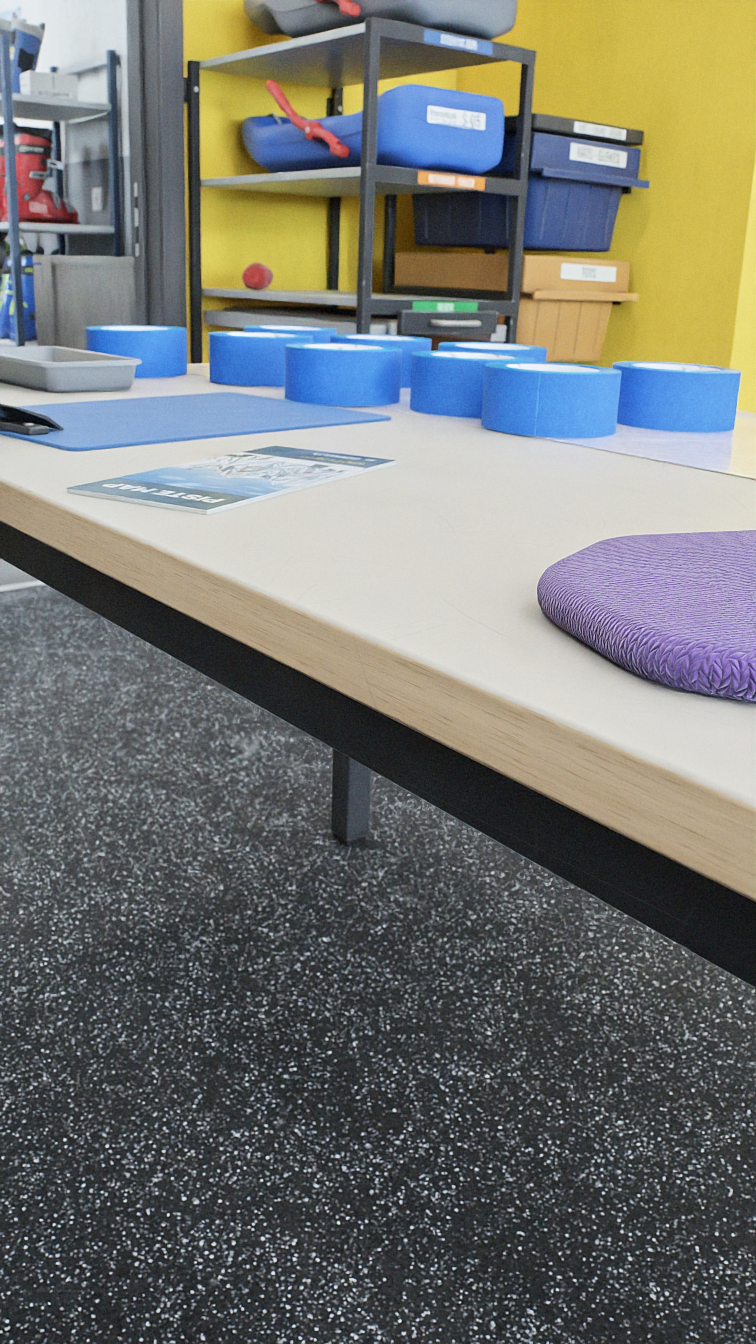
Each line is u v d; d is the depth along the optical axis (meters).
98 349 1.261
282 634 0.450
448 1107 1.238
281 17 2.668
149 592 0.536
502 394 0.918
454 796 0.443
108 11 4.185
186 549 0.517
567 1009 1.412
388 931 1.567
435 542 0.548
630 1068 1.309
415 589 0.466
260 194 3.163
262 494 0.630
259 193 3.160
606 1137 1.201
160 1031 1.343
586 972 1.490
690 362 2.985
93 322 3.718
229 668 0.565
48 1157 1.143
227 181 2.902
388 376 1.072
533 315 2.889
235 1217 1.081
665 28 2.852
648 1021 1.394
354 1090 1.258
